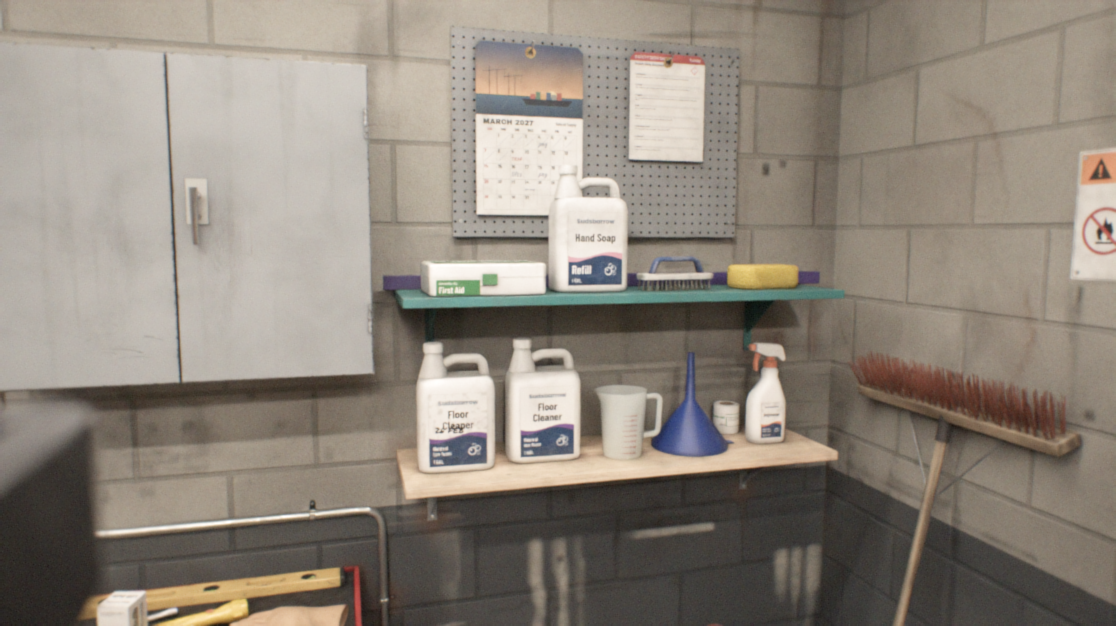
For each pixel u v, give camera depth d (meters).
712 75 2.071
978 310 1.754
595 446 1.986
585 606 2.151
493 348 2.000
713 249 2.149
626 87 2.006
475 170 1.918
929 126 1.886
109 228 1.456
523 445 1.823
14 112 1.394
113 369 1.482
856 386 2.181
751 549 2.285
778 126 2.167
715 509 2.237
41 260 1.430
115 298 1.471
